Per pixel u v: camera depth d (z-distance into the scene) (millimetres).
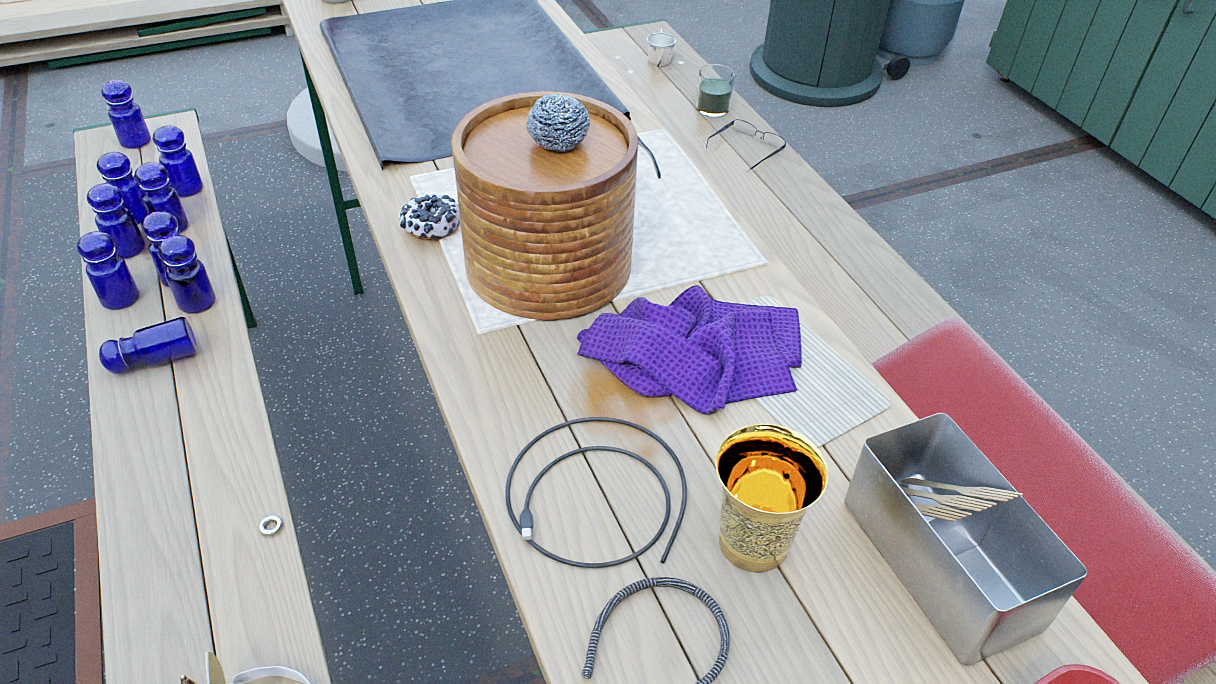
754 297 1181
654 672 813
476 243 1094
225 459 1343
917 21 3138
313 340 2191
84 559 1744
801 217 1813
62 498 1846
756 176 1912
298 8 1745
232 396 1432
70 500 1843
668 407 1040
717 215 1299
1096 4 2731
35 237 2441
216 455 1348
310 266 2387
